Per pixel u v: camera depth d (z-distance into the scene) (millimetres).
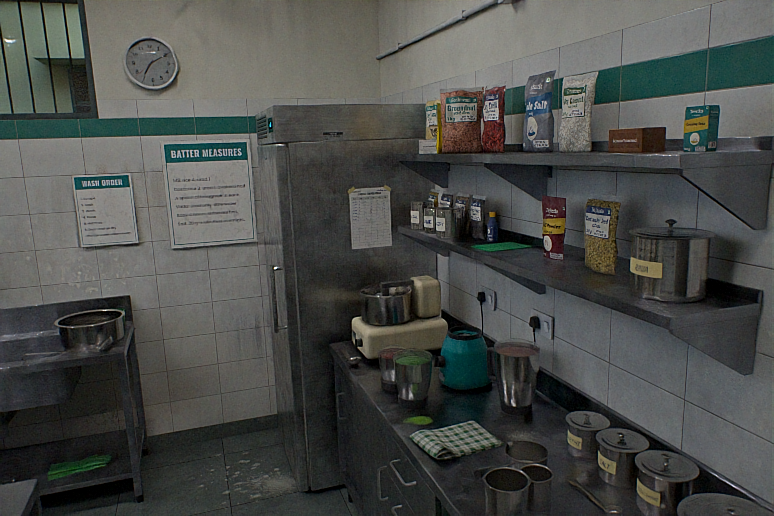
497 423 1986
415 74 3136
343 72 3605
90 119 3194
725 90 1366
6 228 3152
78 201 3225
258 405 3785
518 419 2009
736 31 1325
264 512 2958
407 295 2604
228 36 3356
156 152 3331
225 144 3427
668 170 1549
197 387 3635
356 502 2703
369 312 2588
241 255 3586
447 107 2255
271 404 3813
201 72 3341
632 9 1623
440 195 2963
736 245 1377
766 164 1264
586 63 1818
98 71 3172
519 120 2207
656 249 1339
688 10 1448
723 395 1452
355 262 2928
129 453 3230
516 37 2182
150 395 3550
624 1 1648
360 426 2514
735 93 1342
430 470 1713
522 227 2259
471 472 1695
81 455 3226
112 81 3202
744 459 1412
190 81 3331
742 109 1329
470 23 2507
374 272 2971
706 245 1330
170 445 3641
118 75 3207
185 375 3599
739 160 1228
